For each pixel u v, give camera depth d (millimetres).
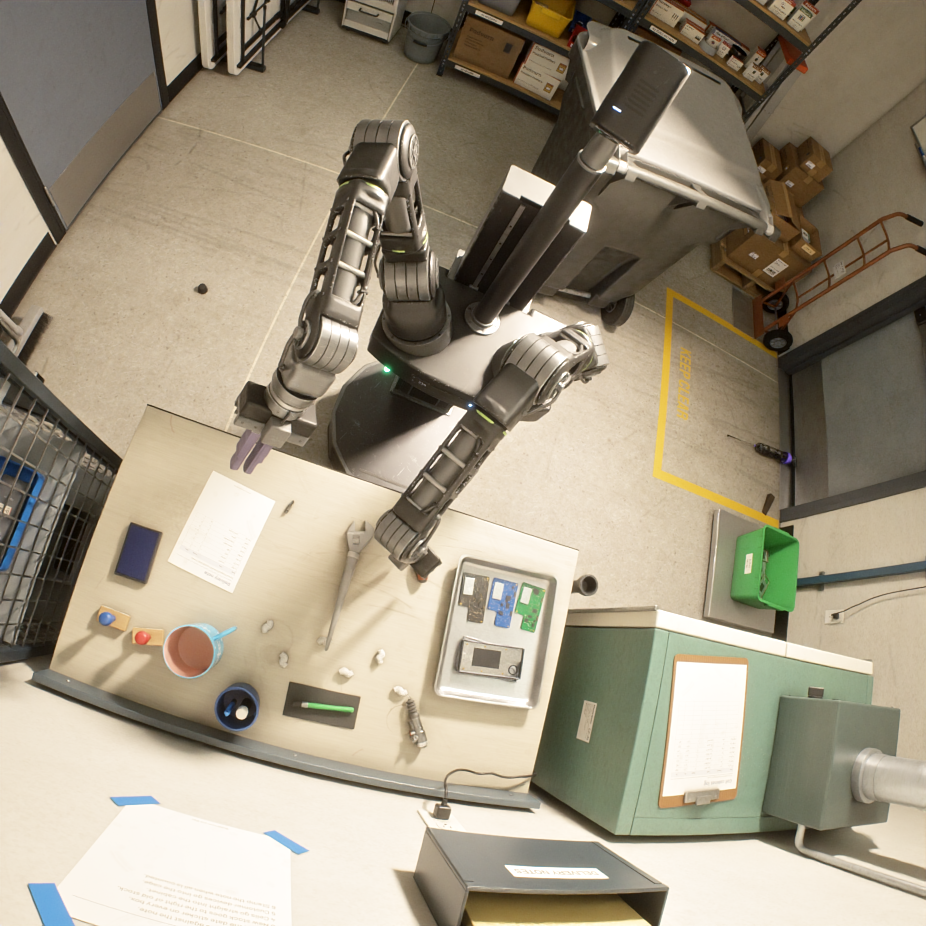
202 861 443
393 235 870
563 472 2336
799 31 2026
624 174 1494
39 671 764
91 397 1756
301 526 1053
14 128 1289
